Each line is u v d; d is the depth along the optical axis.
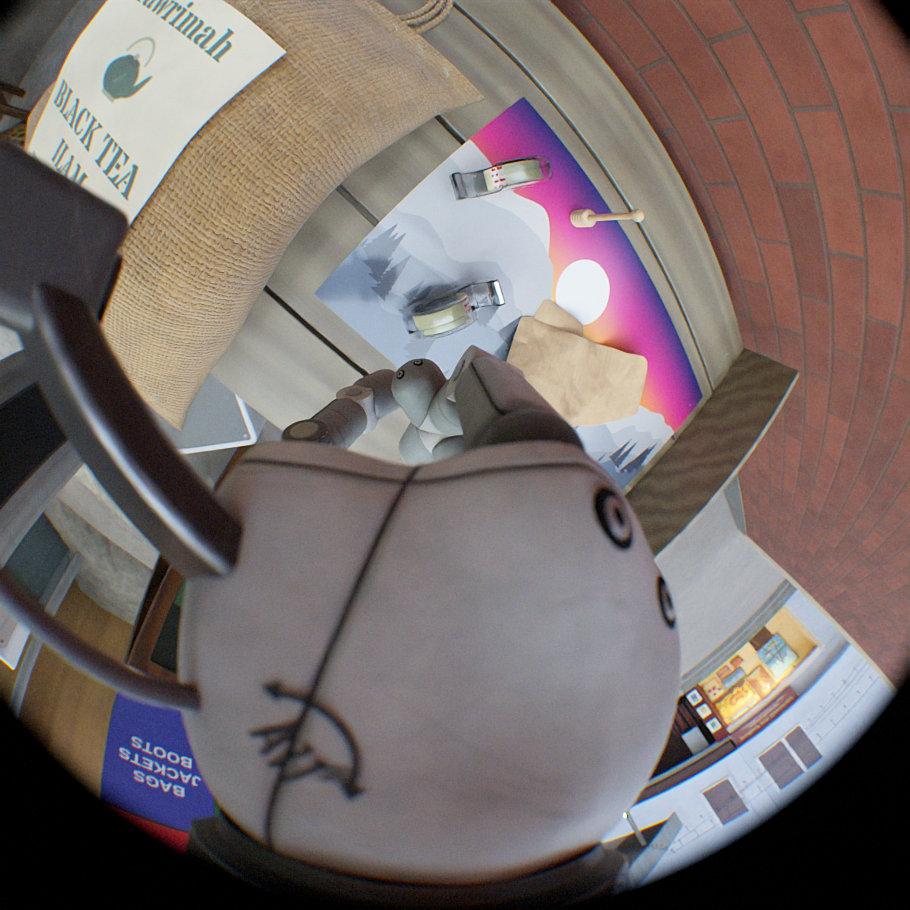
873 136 0.100
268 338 0.334
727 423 0.467
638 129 0.342
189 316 0.173
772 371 0.438
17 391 0.261
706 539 1.710
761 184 0.330
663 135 0.435
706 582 1.961
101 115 0.089
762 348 0.592
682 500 0.453
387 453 0.408
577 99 0.316
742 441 0.424
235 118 0.129
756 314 0.546
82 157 0.094
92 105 0.084
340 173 0.200
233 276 0.181
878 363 0.255
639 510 0.505
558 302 0.392
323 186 0.195
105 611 0.949
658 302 0.427
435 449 0.125
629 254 0.393
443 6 0.246
